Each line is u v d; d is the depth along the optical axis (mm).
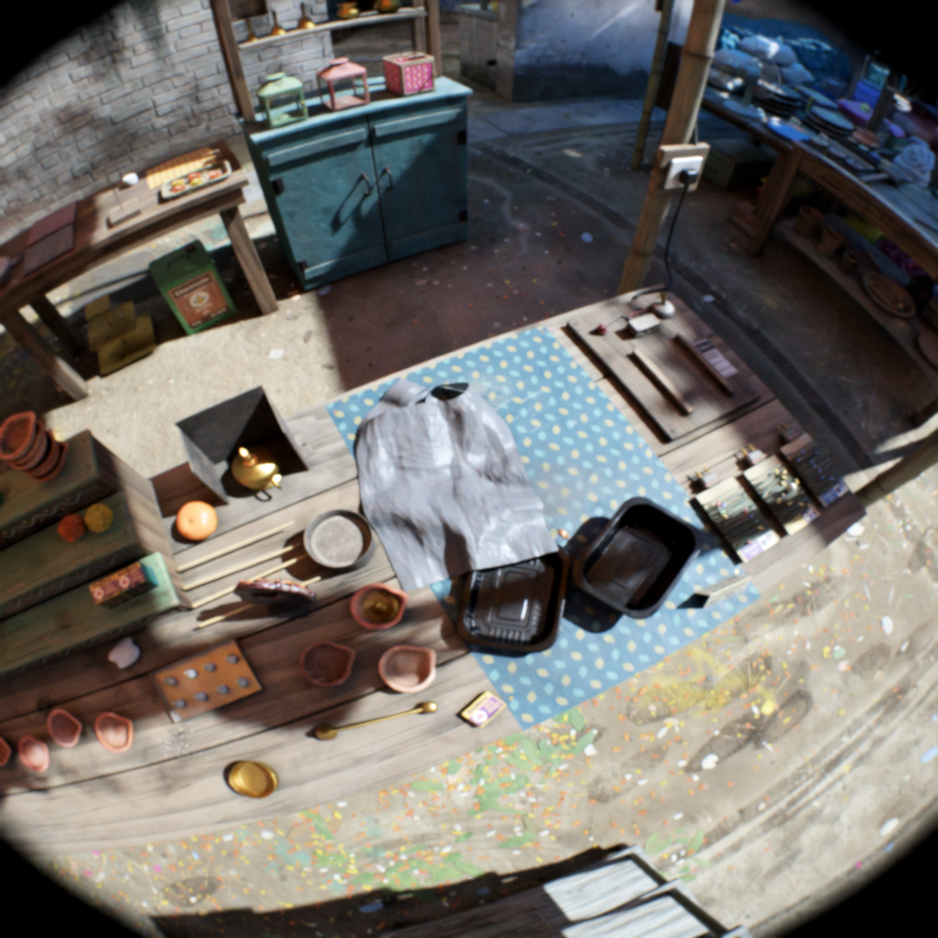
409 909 1130
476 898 1155
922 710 1335
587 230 2418
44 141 1883
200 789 665
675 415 956
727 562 844
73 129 1937
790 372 2028
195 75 2057
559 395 997
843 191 1640
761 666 1491
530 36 2635
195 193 1471
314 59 2313
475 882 1187
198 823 633
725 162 2517
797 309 2208
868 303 1898
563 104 3205
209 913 1058
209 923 1032
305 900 1130
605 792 1329
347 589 834
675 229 2450
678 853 1200
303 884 1163
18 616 716
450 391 1002
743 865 1145
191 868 1152
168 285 1837
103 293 2307
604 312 1071
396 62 1396
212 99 2271
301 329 2127
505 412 980
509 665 777
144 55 1752
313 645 761
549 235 2393
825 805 1216
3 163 1821
